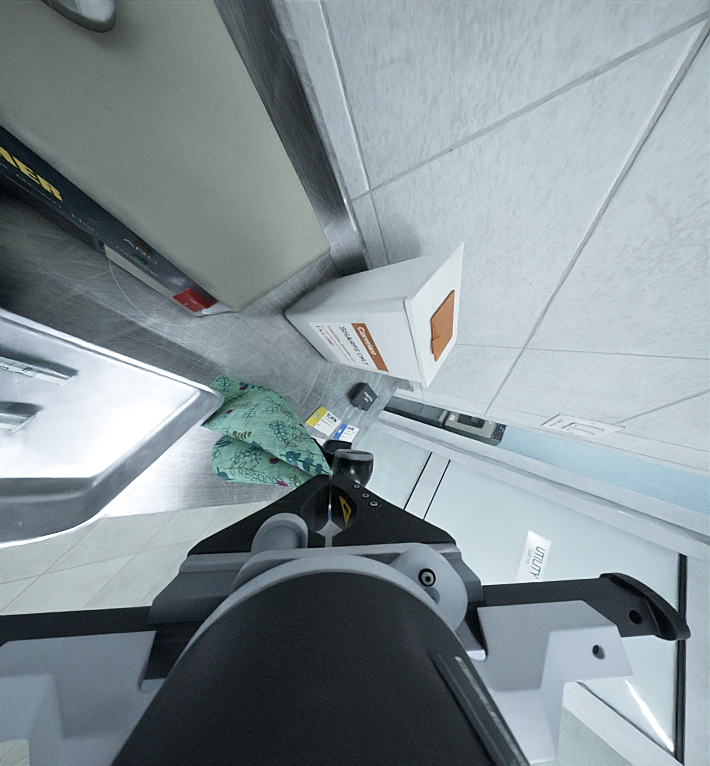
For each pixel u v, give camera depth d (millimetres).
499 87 125
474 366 404
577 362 286
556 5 100
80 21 59
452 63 125
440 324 189
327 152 180
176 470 223
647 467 1436
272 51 141
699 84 101
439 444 1467
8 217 111
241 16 133
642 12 94
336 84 153
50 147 63
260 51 144
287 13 129
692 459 367
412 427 1644
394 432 1635
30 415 137
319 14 130
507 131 139
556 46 108
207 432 235
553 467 1140
